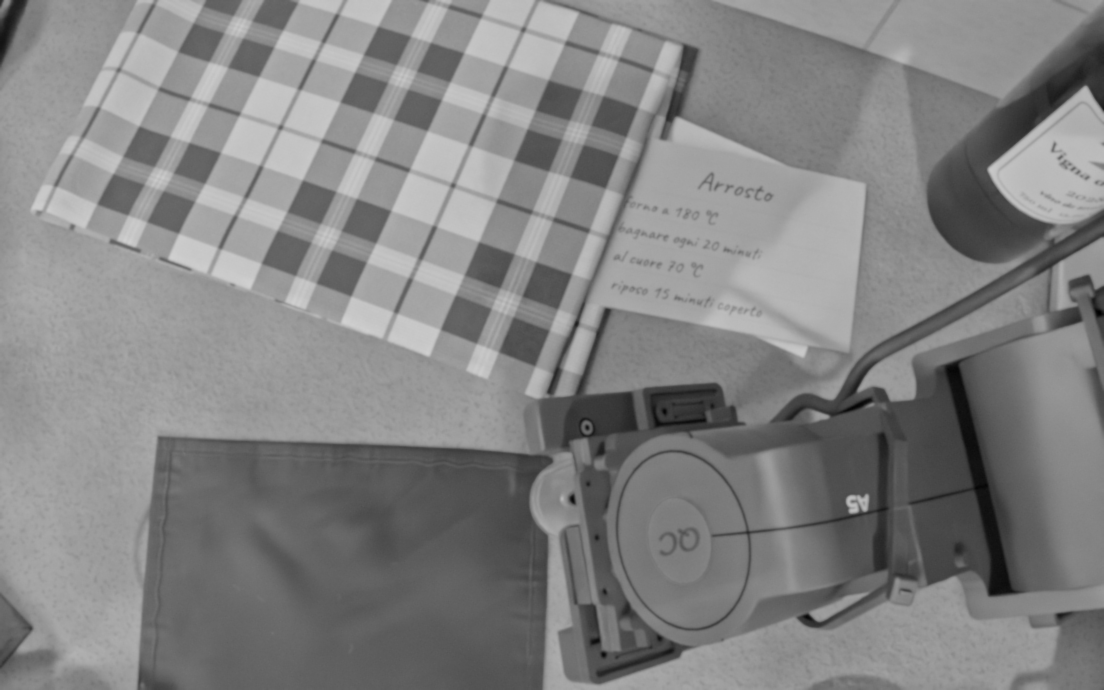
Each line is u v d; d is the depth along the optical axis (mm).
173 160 517
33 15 539
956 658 481
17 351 508
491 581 488
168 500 495
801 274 508
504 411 501
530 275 504
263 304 510
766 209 512
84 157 507
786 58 530
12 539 493
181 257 507
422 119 519
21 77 533
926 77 528
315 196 513
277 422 501
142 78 518
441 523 492
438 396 503
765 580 229
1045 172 404
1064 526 228
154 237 509
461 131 518
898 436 238
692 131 521
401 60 525
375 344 507
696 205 511
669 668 482
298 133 519
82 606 488
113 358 507
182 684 481
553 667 482
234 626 485
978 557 258
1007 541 248
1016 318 507
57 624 487
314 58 525
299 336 508
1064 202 414
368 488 495
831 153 521
